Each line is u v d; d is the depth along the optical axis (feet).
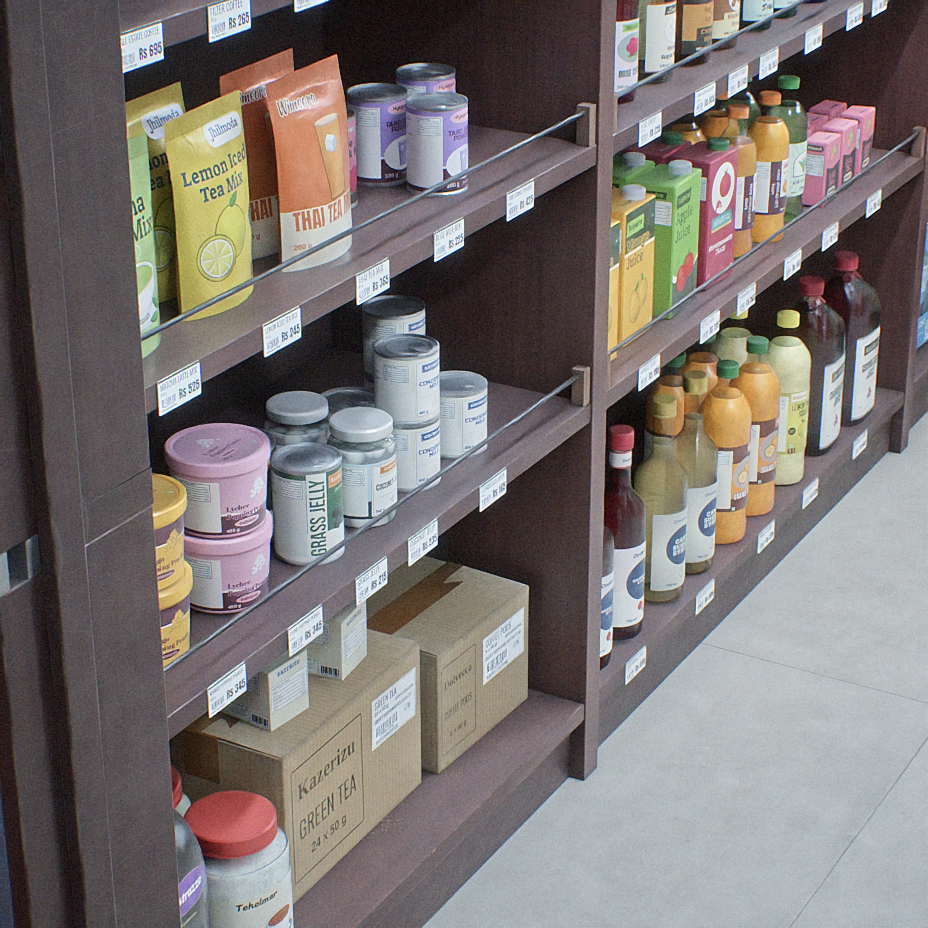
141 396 4.595
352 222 7.581
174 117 6.844
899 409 12.721
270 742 7.960
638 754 9.841
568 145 8.436
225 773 8.029
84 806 4.650
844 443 11.998
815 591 11.263
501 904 8.816
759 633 10.859
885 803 9.476
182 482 7.085
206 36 8.225
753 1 10.053
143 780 4.897
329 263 7.191
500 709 9.315
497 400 8.923
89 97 4.248
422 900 8.627
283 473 7.463
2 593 4.327
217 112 6.697
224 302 6.770
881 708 10.202
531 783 9.320
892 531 11.896
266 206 7.194
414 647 8.607
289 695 8.056
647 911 8.772
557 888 8.915
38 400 4.248
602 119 8.434
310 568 7.276
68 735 4.559
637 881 8.958
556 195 8.626
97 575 4.589
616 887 8.920
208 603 7.241
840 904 8.812
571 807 9.453
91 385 4.439
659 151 10.003
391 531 7.827
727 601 10.978
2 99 4.014
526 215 8.729
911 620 10.979
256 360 8.972
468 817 8.687
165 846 5.031
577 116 8.317
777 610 11.077
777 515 11.179
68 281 4.307
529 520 9.269
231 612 7.263
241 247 6.792
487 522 9.386
